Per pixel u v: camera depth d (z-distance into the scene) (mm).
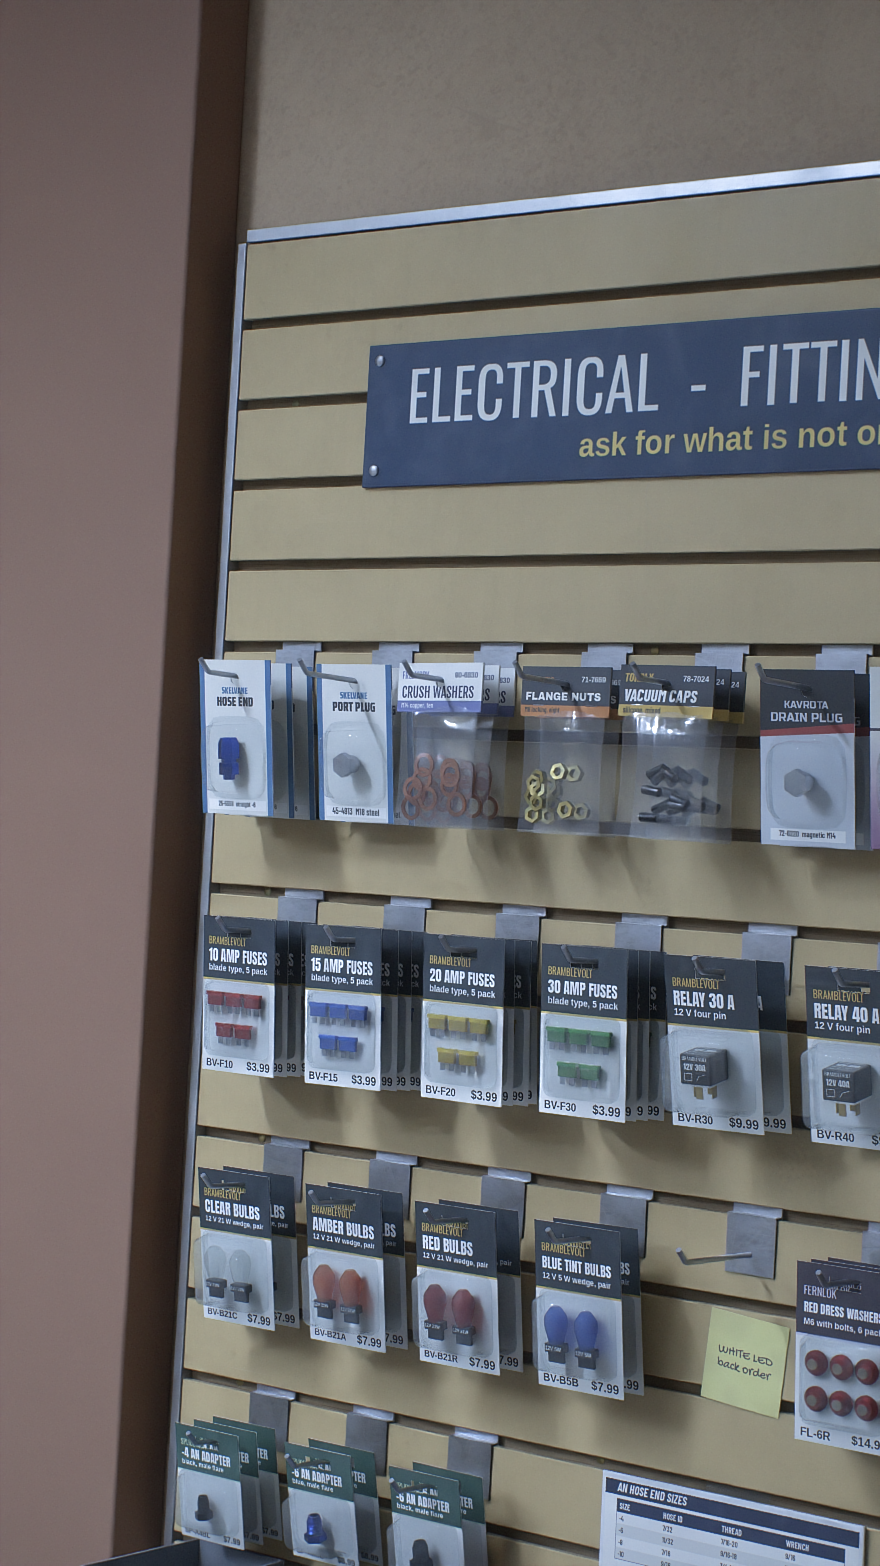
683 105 2427
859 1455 2243
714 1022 2256
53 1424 2705
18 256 2810
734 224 2368
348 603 2600
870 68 2319
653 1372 2362
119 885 2686
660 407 2398
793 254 2332
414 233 2574
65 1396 2697
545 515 2471
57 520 2760
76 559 2741
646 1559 2353
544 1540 2436
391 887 2554
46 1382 2713
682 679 2284
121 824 2689
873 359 2277
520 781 2473
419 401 2555
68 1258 2703
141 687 2681
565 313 2468
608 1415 2387
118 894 2687
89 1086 2698
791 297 2332
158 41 2708
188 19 2686
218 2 2697
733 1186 2325
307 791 2601
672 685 2289
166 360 2682
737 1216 2318
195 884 2713
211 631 2719
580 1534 2398
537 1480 2428
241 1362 2634
